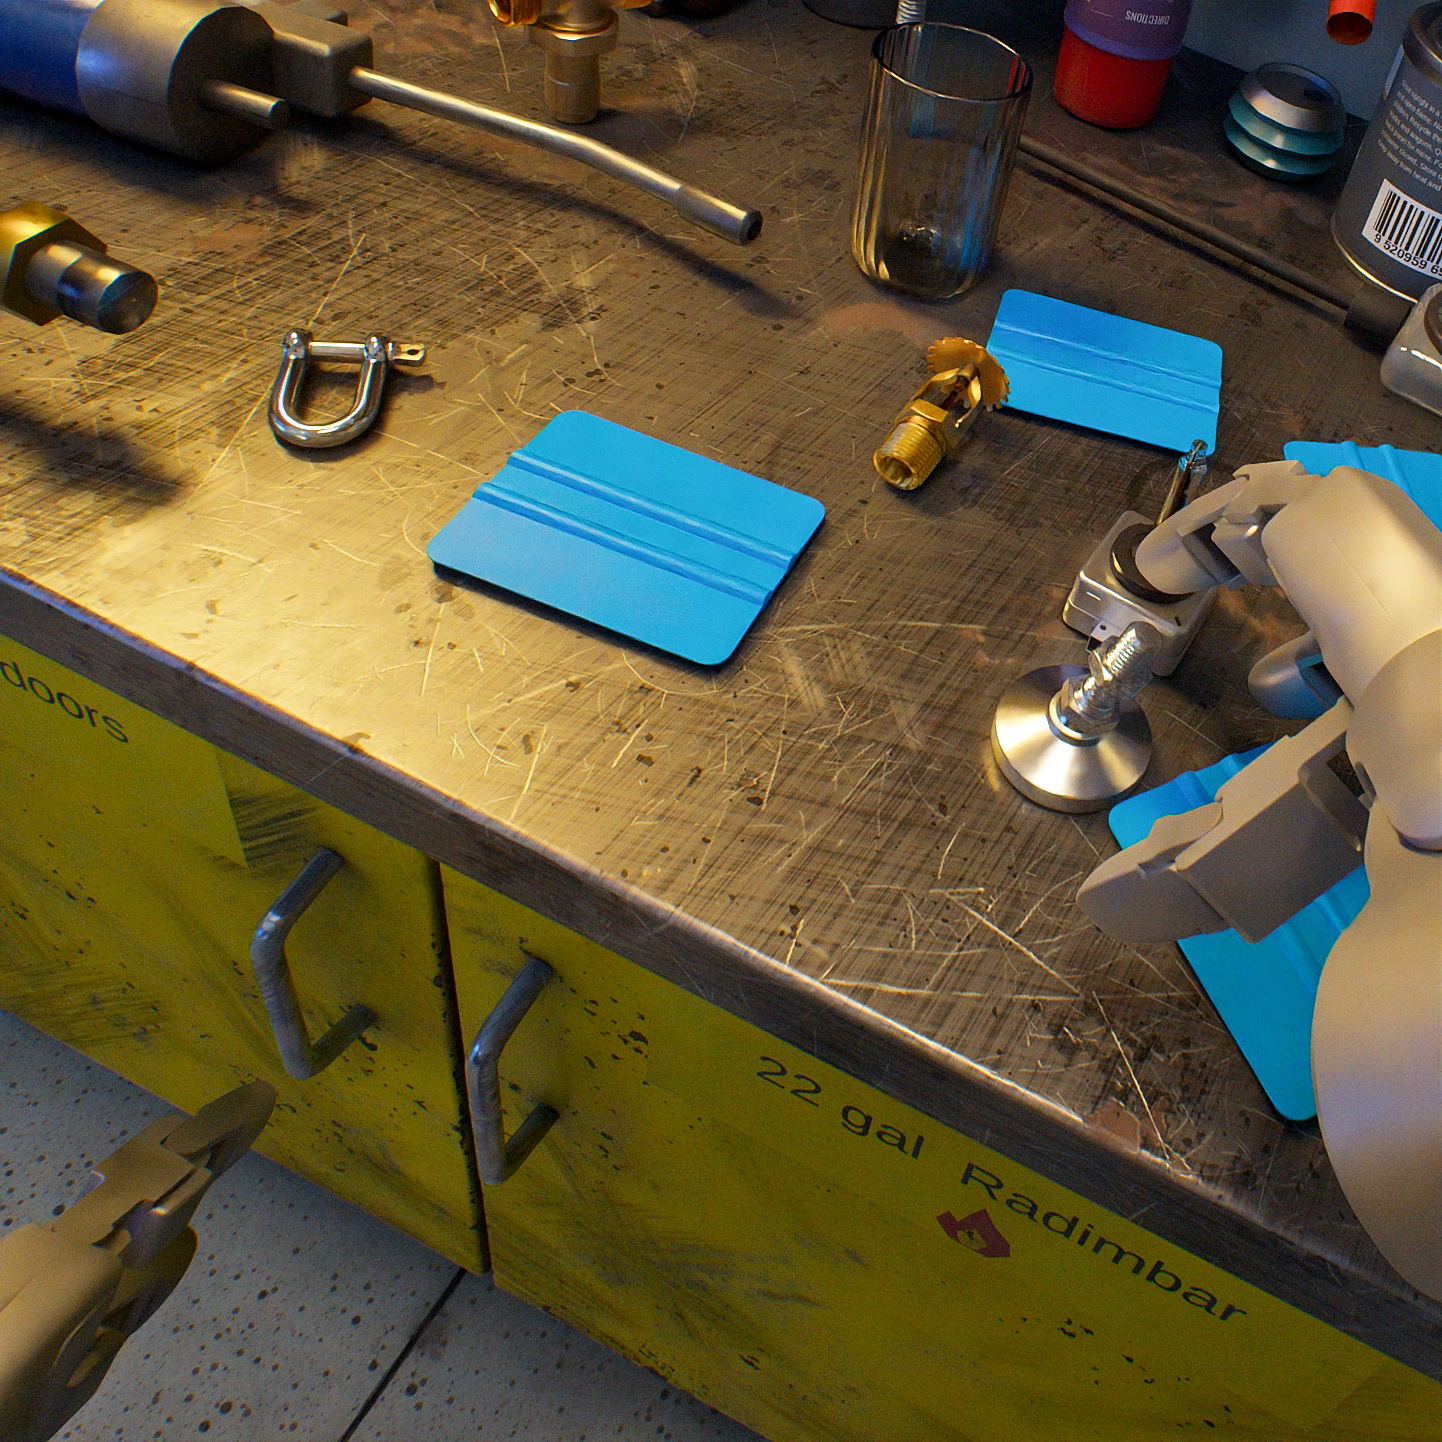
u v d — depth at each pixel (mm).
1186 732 447
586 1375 997
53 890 828
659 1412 992
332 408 459
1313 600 312
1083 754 415
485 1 684
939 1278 687
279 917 636
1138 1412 692
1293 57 891
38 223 396
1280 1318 584
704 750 397
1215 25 897
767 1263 757
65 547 394
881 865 384
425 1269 1020
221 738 389
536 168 589
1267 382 608
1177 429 557
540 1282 919
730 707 410
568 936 622
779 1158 675
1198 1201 341
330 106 554
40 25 496
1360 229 690
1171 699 456
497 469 457
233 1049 875
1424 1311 333
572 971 640
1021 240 644
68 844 777
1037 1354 697
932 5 811
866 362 548
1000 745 415
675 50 695
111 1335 431
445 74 626
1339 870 306
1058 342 578
